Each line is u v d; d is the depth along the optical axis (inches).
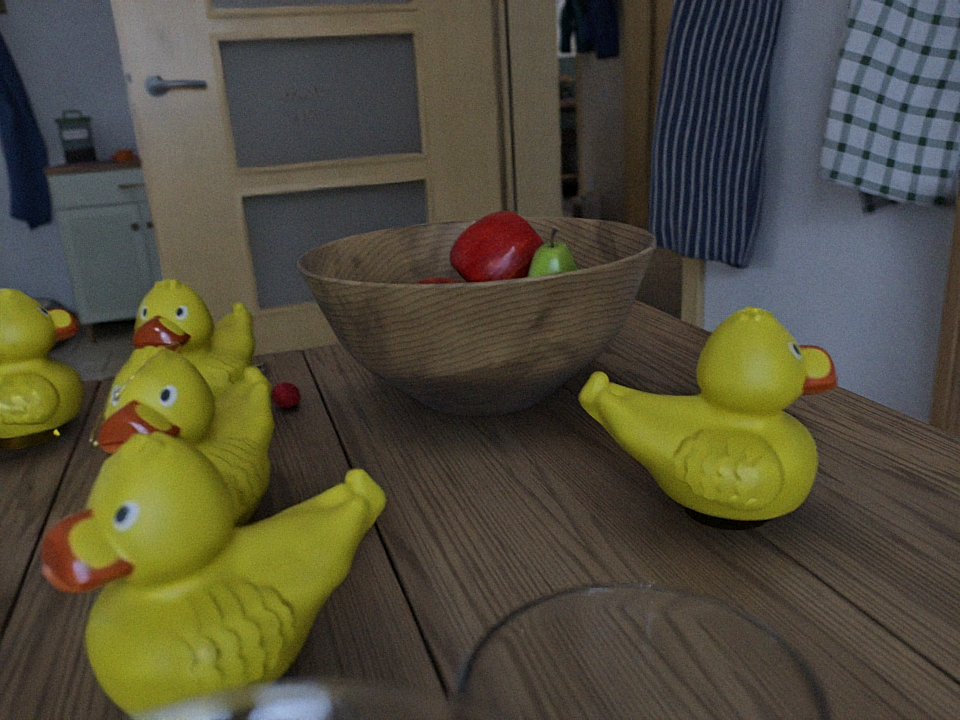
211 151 85.01
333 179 89.68
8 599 15.47
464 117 92.25
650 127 211.70
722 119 50.18
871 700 11.54
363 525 12.81
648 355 27.00
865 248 44.93
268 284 91.31
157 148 83.34
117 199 140.67
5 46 141.37
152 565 10.74
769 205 52.17
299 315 92.78
